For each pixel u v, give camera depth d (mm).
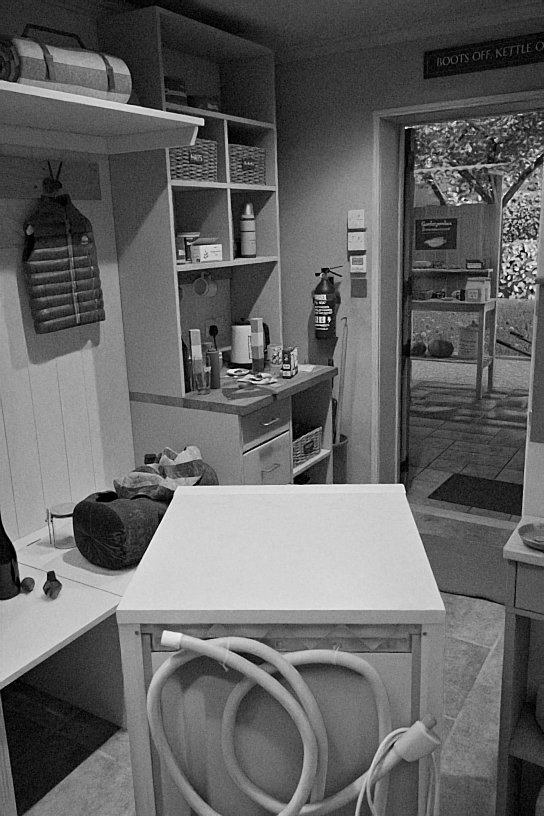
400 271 3603
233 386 2962
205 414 2742
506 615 1471
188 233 2920
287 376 3069
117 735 2212
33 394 2508
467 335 6259
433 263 6502
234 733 1347
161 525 1649
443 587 3010
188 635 1302
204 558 1477
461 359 6332
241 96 3210
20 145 2352
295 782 1367
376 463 3647
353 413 3667
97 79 2046
